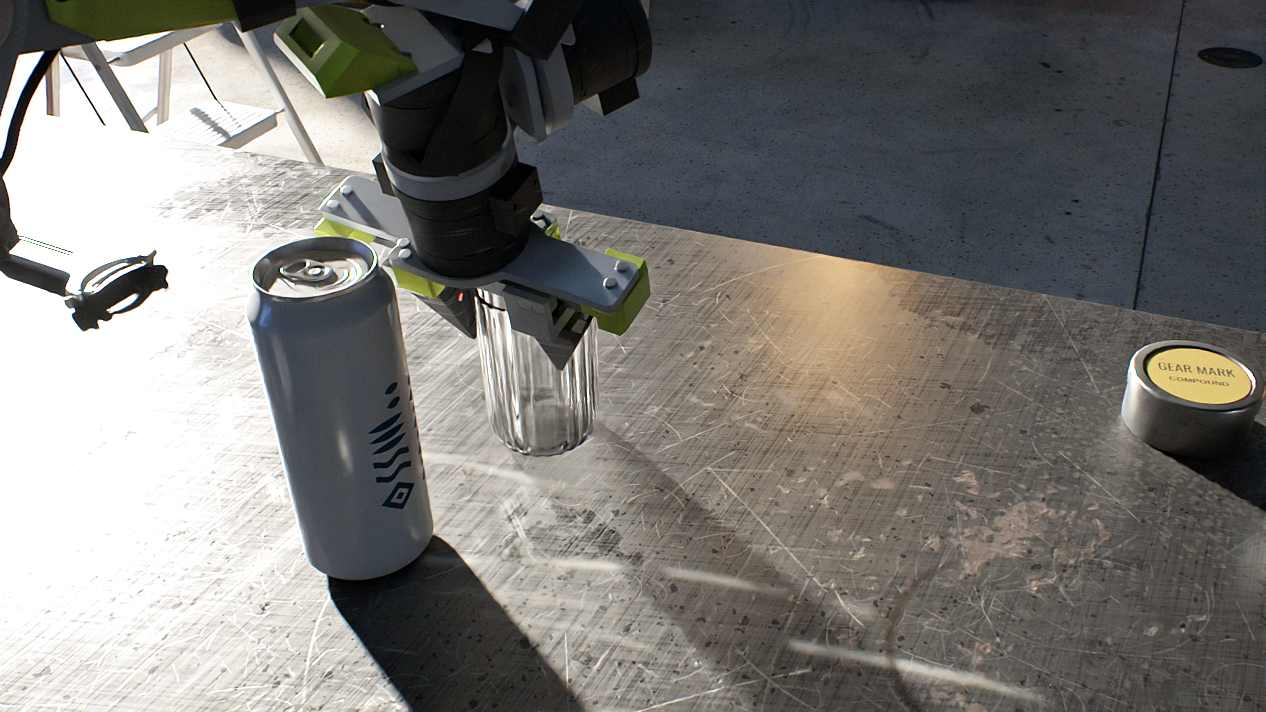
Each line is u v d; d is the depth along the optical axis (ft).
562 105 1.623
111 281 2.755
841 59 11.765
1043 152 9.852
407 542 1.919
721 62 11.779
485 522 2.055
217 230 2.986
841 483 2.117
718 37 12.389
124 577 1.965
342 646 1.828
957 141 10.077
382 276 1.738
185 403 2.371
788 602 1.881
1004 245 8.562
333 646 1.829
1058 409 2.278
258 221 3.022
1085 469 2.133
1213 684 1.726
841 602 1.878
